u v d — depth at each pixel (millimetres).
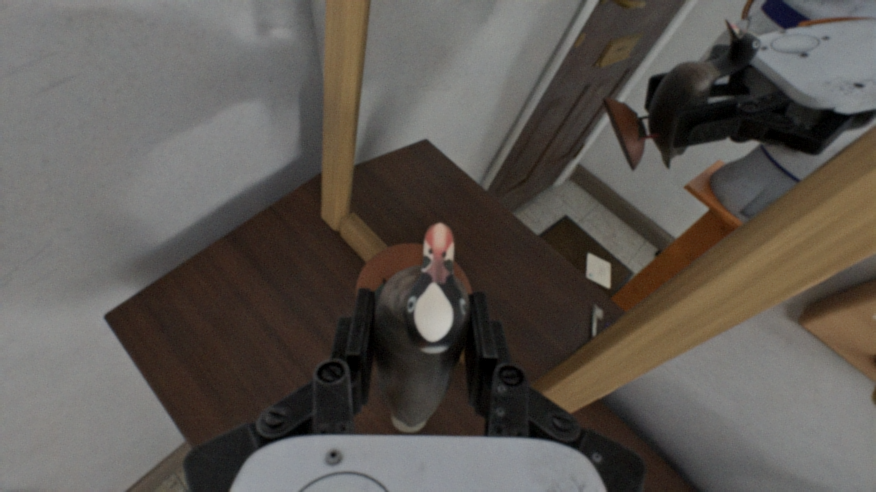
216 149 515
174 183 505
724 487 445
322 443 122
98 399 687
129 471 953
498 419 140
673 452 478
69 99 366
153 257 562
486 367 161
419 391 182
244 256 517
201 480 125
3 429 579
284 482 111
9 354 502
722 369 343
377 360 185
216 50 430
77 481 817
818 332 243
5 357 501
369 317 174
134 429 839
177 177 502
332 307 497
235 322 480
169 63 405
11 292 450
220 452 133
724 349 328
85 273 501
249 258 516
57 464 730
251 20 435
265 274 509
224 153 528
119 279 545
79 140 394
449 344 135
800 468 345
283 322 485
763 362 308
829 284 240
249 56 462
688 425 425
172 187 507
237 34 435
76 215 443
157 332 468
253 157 568
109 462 857
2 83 326
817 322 240
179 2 376
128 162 444
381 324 171
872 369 233
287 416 142
